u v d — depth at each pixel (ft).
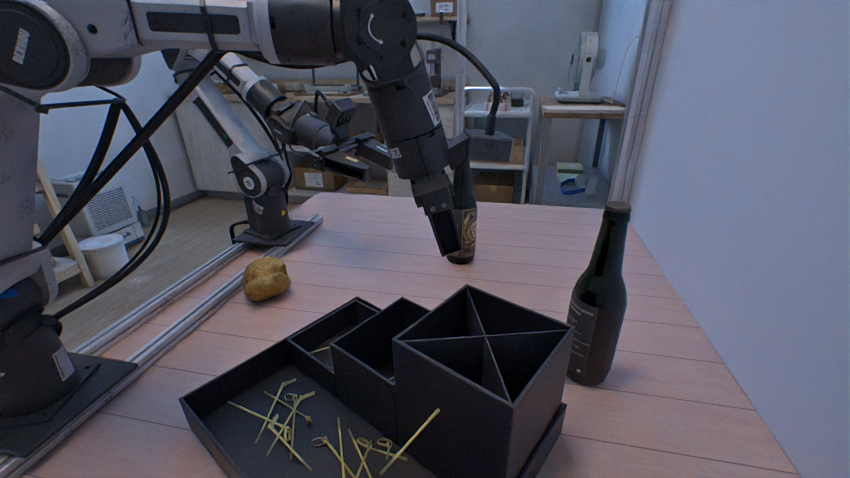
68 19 0.920
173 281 6.971
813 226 1.260
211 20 0.971
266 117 2.421
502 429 0.948
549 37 9.106
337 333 1.863
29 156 1.147
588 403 1.501
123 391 1.583
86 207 7.324
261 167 2.587
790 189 1.376
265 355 1.595
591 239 2.847
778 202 1.432
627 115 2.967
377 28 0.992
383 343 1.633
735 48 1.799
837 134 1.196
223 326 1.963
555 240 2.838
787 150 1.407
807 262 1.273
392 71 1.048
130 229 8.200
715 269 1.816
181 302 2.164
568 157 10.139
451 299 1.318
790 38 1.438
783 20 1.485
